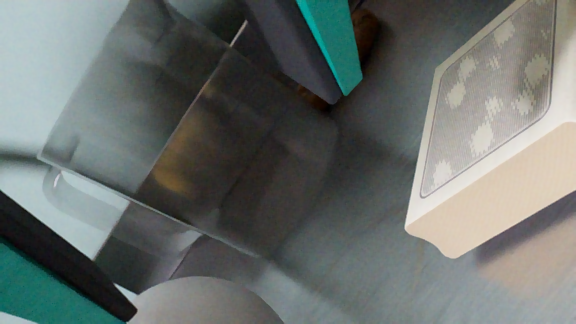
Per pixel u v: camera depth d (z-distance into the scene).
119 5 0.602
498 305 0.254
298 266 0.421
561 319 0.225
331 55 0.094
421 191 0.277
